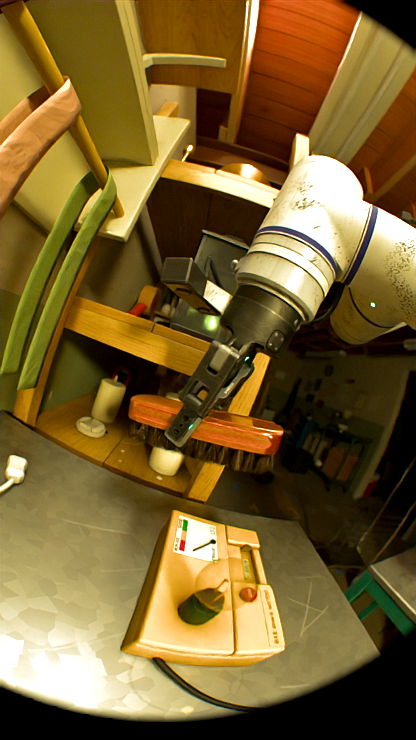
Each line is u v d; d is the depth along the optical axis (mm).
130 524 219
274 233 184
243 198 418
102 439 503
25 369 216
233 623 68
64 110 108
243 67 386
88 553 152
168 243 900
